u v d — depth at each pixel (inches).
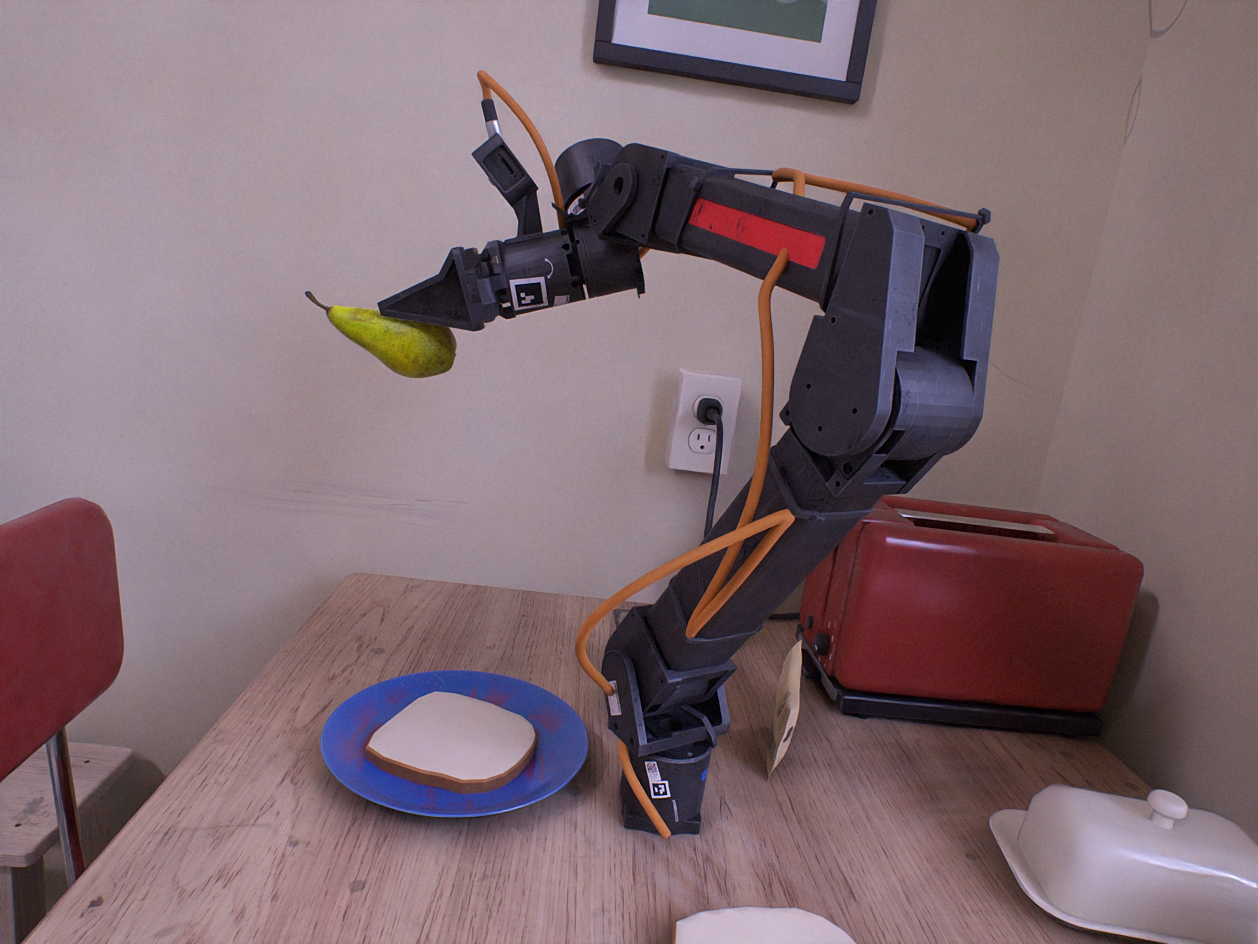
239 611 38.69
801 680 31.85
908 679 28.90
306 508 37.71
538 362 36.73
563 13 33.48
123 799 40.66
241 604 38.62
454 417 37.10
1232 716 26.62
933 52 34.57
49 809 34.08
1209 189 30.44
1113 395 34.64
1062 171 35.99
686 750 21.45
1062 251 36.81
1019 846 22.43
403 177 34.62
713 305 36.55
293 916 16.99
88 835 37.74
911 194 35.88
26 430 36.22
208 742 22.57
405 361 23.70
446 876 18.77
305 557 38.25
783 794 23.93
